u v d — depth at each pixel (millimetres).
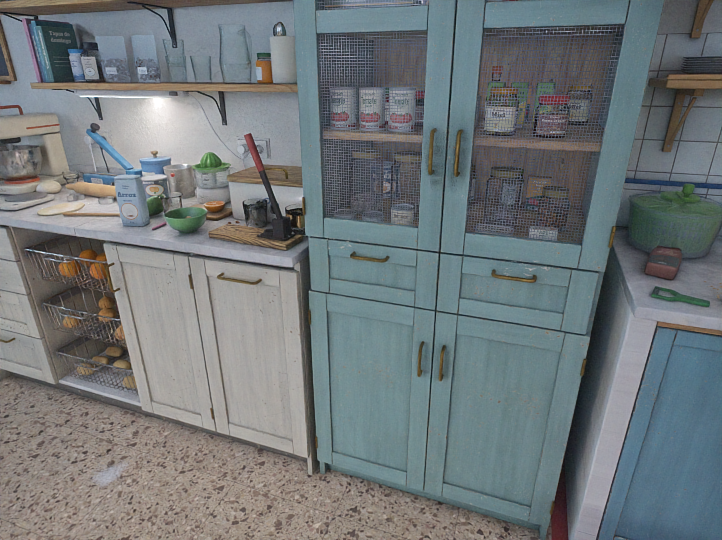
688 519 1266
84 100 2180
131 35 1965
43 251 1917
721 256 1351
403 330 1370
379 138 1224
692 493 1234
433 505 1619
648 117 1438
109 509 1608
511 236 1163
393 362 1426
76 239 2052
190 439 1912
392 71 1639
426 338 1343
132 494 1664
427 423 1458
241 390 1681
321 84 1287
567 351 1209
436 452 1488
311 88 1185
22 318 1991
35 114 2087
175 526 1547
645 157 1481
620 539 1358
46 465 1788
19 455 1835
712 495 1216
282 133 1892
